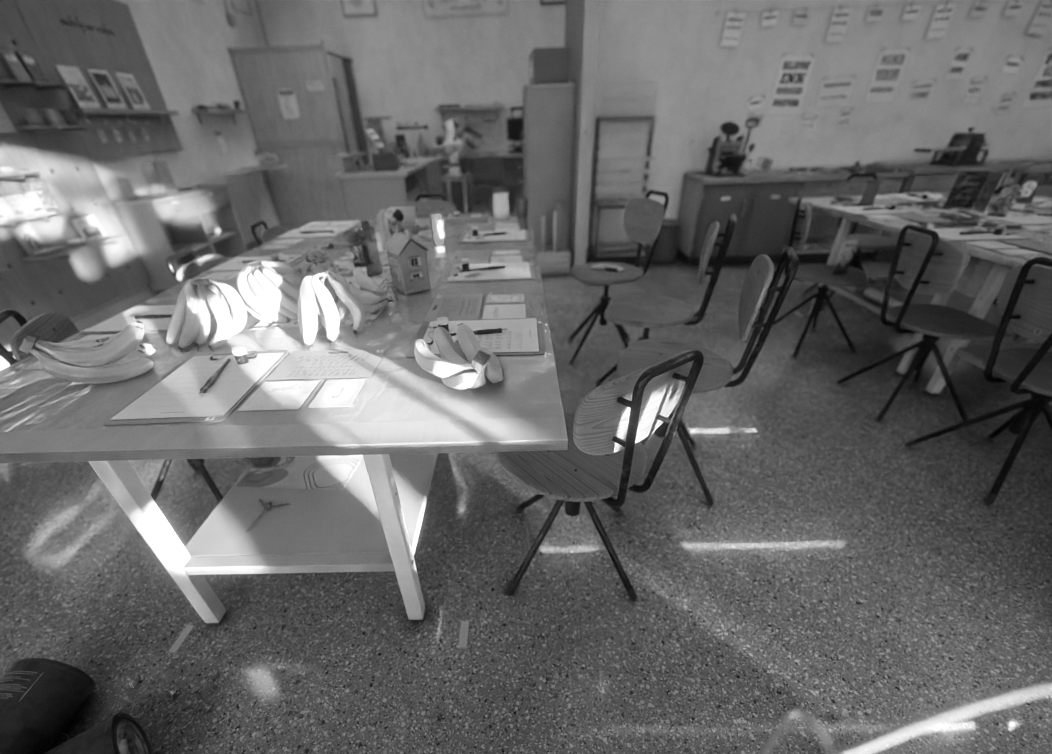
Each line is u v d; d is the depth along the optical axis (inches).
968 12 151.05
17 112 119.04
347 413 35.94
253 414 36.27
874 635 51.21
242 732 44.98
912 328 79.47
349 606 56.47
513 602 56.20
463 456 81.25
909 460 76.41
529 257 75.51
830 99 164.45
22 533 68.78
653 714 45.15
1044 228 80.89
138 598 58.43
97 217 140.99
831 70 159.82
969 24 152.77
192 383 40.61
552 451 53.04
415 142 269.16
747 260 178.98
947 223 85.85
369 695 47.53
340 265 74.84
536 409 35.53
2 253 114.82
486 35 241.50
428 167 193.08
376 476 41.17
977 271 161.97
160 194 154.61
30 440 34.15
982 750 41.76
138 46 157.89
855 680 47.23
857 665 48.50
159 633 54.23
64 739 44.97
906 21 152.38
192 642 53.13
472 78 251.88
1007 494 69.02
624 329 127.80
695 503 69.54
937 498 68.79
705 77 161.05
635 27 153.47
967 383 96.96
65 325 58.96
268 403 37.47
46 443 33.74
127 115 152.62
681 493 71.49
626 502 70.20
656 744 42.99
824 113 166.92
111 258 145.51
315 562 48.88
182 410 36.68
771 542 62.76
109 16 146.82
